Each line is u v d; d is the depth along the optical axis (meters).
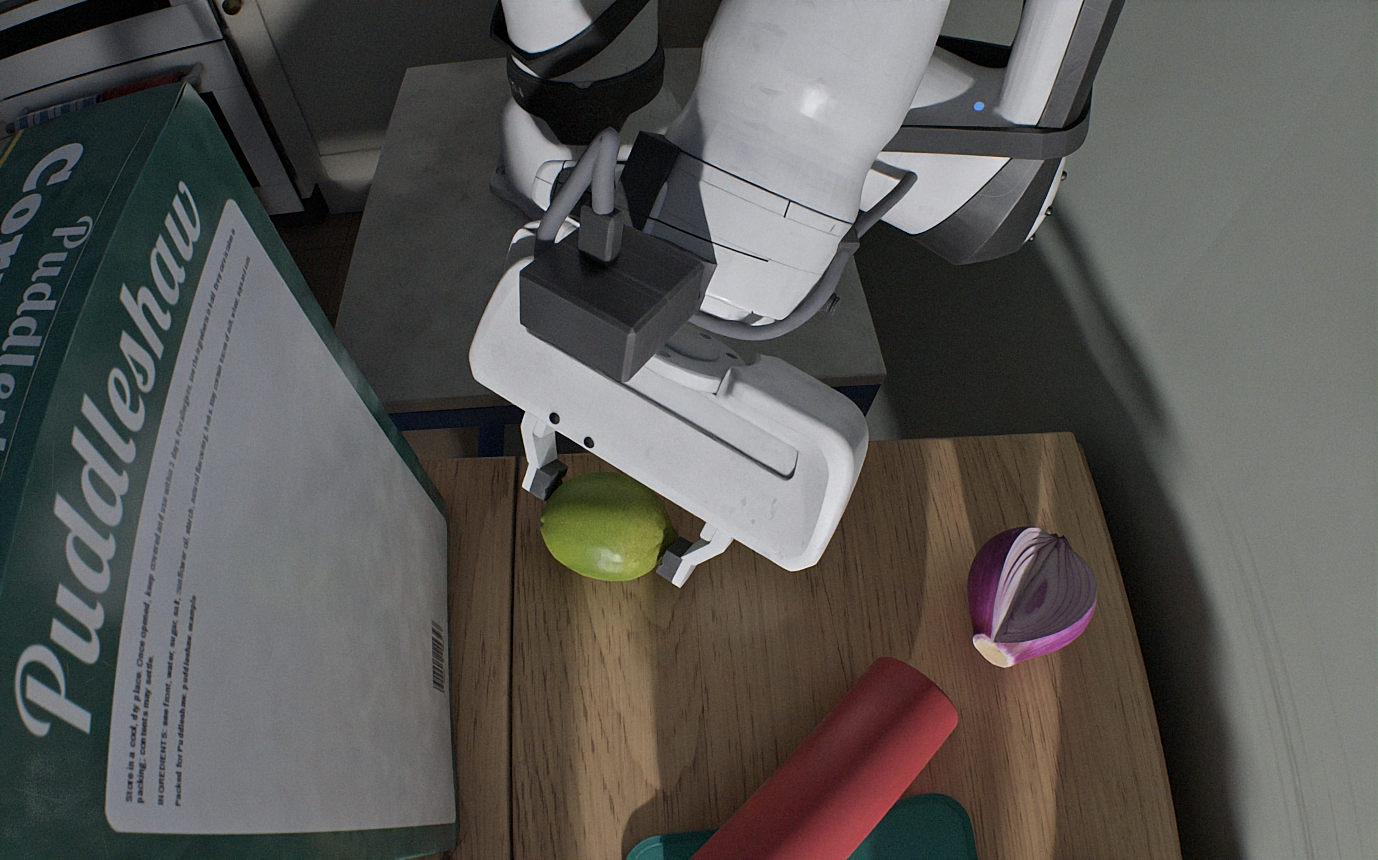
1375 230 0.236
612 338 0.201
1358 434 0.257
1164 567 0.410
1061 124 0.267
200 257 0.157
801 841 0.274
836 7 0.222
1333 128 0.250
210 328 0.161
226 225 0.170
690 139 0.258
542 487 0.366
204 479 0.153
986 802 0.330
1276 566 0.311
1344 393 0.265
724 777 0.337
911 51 0.237
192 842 0.120
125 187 0.128
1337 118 0.246
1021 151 0.281
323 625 0.210
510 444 0.893
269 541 0.183
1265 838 0.293
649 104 0.510
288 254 0.211
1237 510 0.343
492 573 0.385
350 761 0.211
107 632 0.109
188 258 0.151
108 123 0.141
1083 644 0.373
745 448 0.310
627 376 0.210
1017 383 0.609
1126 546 0.453
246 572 0.167
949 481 0.422
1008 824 0.324
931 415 0.816
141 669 0.117
